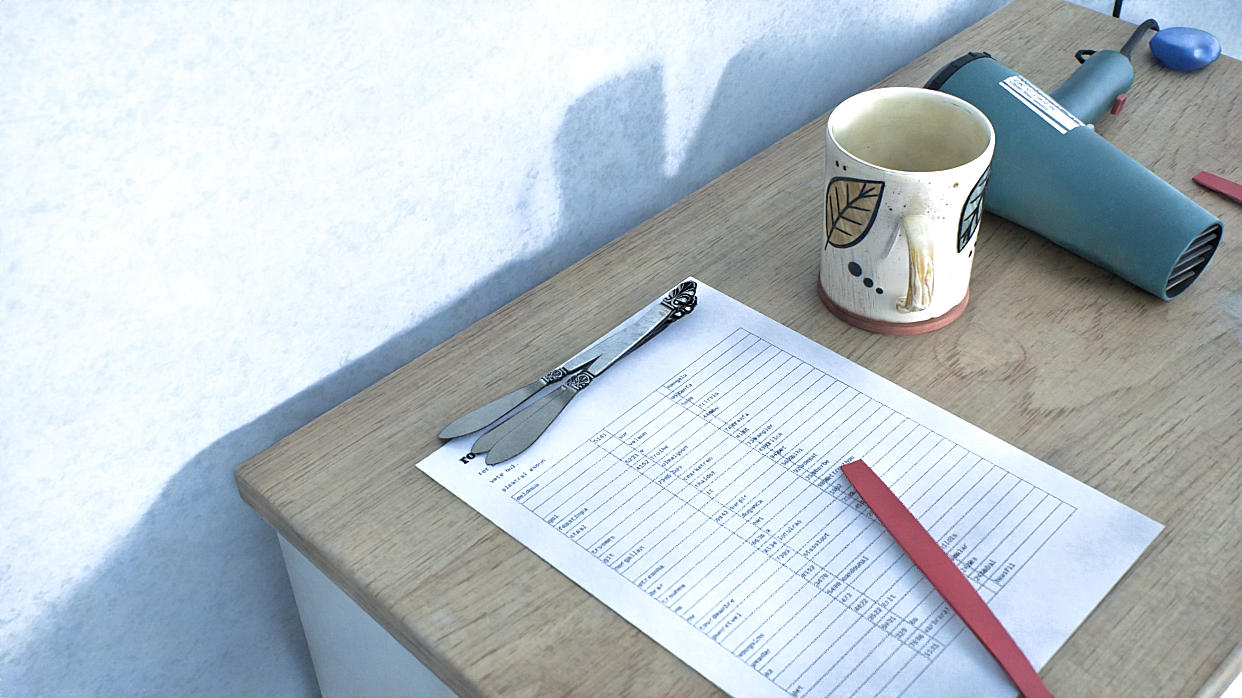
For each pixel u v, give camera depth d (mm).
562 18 780
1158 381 739
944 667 603
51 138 594
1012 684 595
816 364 759
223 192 670
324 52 675
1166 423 714
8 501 661
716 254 840
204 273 683
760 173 906
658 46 849
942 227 731
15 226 601
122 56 601
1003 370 750
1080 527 661
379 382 762
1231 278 804
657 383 752
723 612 631
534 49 775
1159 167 894
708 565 652
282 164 687
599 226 886
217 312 700
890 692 594
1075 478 687
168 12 607
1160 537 656
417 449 720
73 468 679
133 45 602
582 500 687
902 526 656
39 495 672
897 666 604
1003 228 850
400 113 727
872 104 774
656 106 873
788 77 961
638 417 732
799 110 989
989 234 845
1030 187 803
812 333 780
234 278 698
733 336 779
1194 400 727
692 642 618
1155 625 617
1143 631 614
